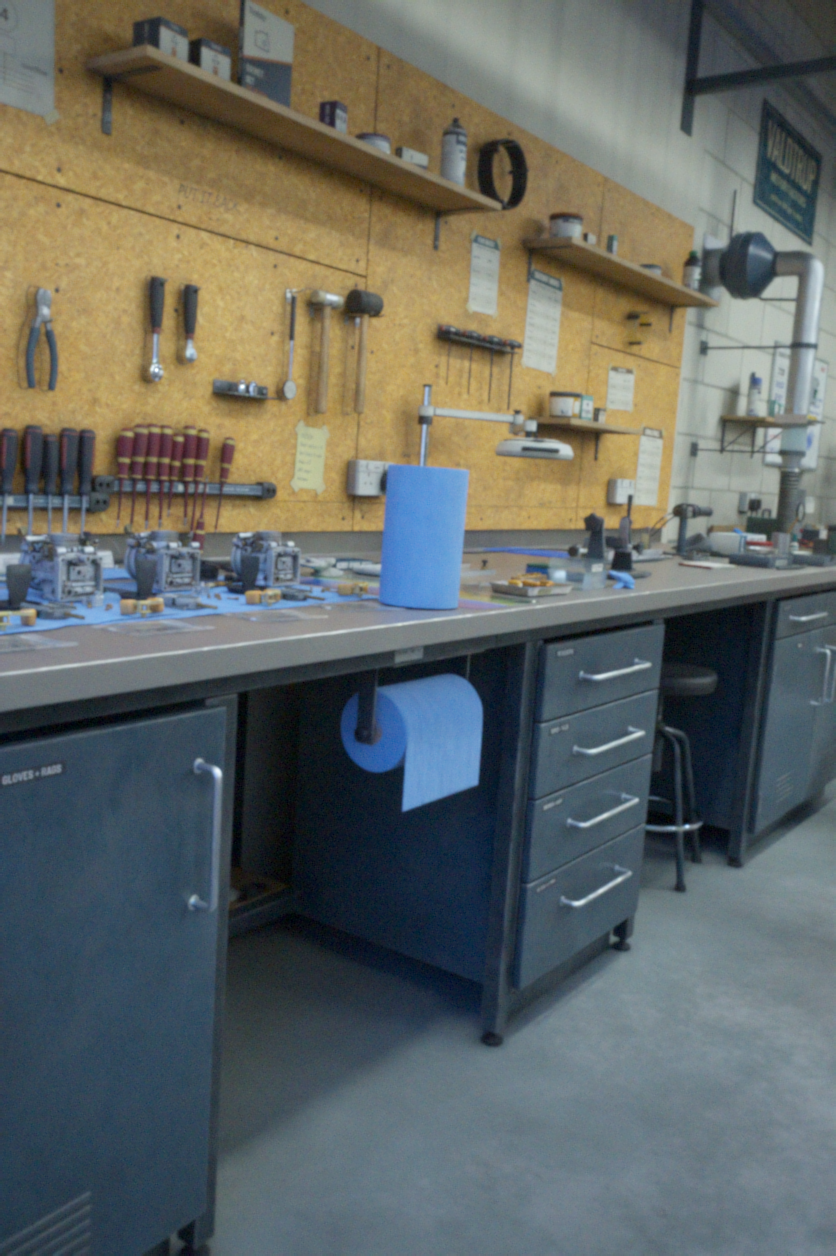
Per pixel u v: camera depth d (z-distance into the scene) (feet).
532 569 8.229
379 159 8.174
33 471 6.590
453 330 9.903
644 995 8.014
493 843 7.181
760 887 10.363
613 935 8.773
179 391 7.586
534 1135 6.219
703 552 12.851
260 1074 6.658
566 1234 5.419
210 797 4.592
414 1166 5.872
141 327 7.252
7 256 6.403
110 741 4.120
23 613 4.428
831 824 12.508
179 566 5.998
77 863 4.070
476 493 10.816
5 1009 3.895
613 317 12.681
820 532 17.723
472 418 9.899
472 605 6.234
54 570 5.231
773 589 9.957
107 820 4.158
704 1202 5.730
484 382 10.670
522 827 7.040
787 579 10.256
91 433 6.880
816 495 20.523
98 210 6.864
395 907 7.705
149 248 7.220
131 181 7.035
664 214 13.412
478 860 7.260
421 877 7.550
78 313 6.845
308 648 4.800
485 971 7.134
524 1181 5.806
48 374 6.729
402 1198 5.608
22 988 3.943
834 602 12.129
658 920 9.417
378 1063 6.866
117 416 7.189
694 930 9.253
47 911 3.987
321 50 8.266
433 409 9.659
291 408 8.517
